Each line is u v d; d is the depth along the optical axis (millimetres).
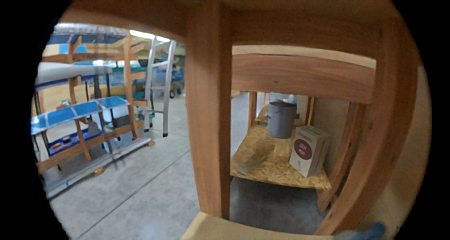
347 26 219
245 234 349
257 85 496
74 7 56
